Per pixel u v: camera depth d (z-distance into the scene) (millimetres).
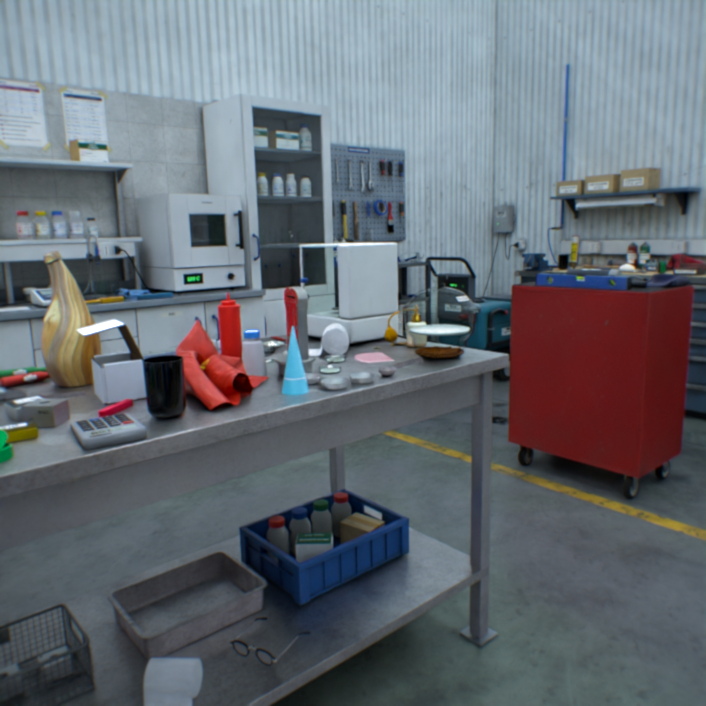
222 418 1143
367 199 4446
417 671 1686
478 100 5130
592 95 4608
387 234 4615
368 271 1826
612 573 2138
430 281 4600
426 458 3268
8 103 2946
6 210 2997
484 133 5220
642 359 2536
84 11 3114
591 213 4742
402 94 4576
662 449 2747
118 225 3333
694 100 4095
